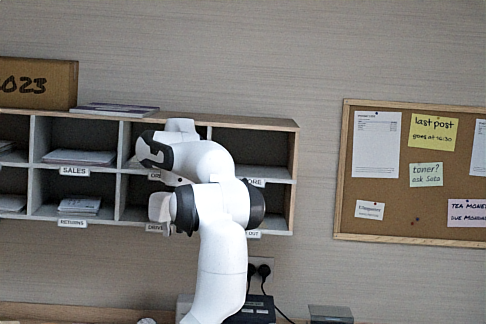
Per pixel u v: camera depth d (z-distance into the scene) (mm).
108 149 3120
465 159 3155
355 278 3206
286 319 3188
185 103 3127
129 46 3102
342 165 3144
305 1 3094
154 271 3193
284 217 3061
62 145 3116
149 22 3094
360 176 3155
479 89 3137
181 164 2383
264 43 3108
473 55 3123
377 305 3219
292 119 3101
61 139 3114
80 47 3100
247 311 2969
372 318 3224
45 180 3053
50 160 2844
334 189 3169
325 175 3163
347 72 3123
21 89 2840
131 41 3100
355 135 3138
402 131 3140
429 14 3105
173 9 3090
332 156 3156
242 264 2168
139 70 3112
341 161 3142
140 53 3105
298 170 3159
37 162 2855
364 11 3100
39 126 2895
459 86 3134
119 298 3202
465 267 3208
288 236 3186
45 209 2952
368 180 3158
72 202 2948
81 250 3180
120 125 2819
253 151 3128
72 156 2910
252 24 3100
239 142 3124
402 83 3130
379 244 3194
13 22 3087
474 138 3146
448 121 3137
